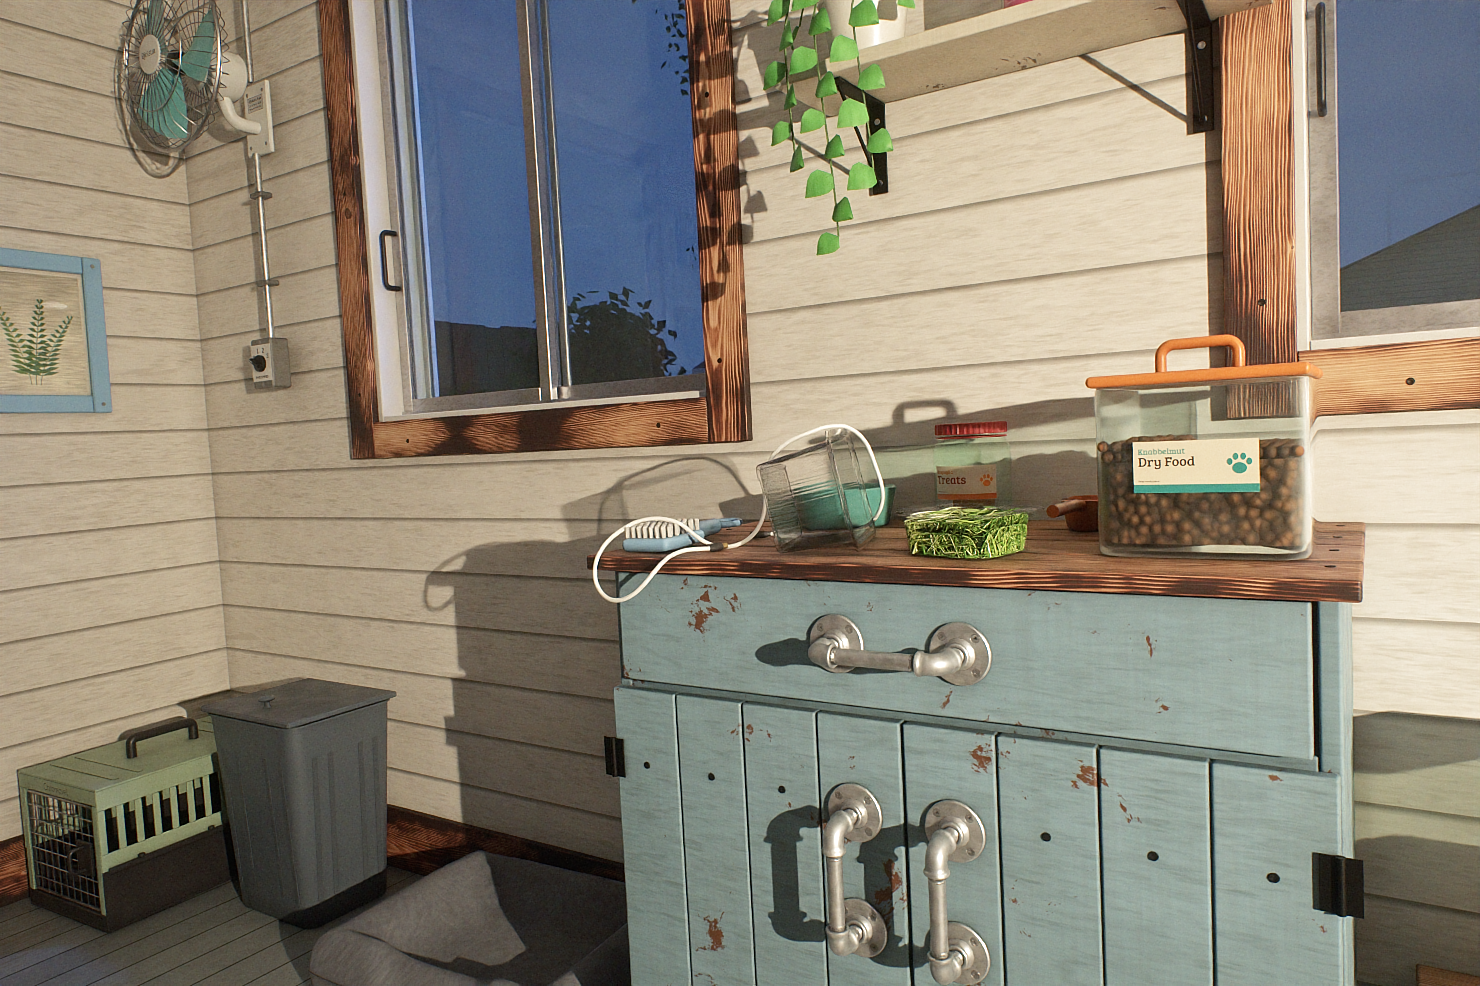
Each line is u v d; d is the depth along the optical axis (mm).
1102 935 945
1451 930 1157
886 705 1045
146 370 2401
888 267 1475
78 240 2277
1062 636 938
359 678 2262
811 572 1065
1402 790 1173
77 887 2179
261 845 1996
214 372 2488
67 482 2253
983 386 1411
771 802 1136
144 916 2031
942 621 1003
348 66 2092
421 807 2177
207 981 1781
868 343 1503
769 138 1568
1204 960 892
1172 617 883
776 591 1109
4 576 2147
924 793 1030
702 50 1601
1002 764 981
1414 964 1180
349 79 2094
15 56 2175
